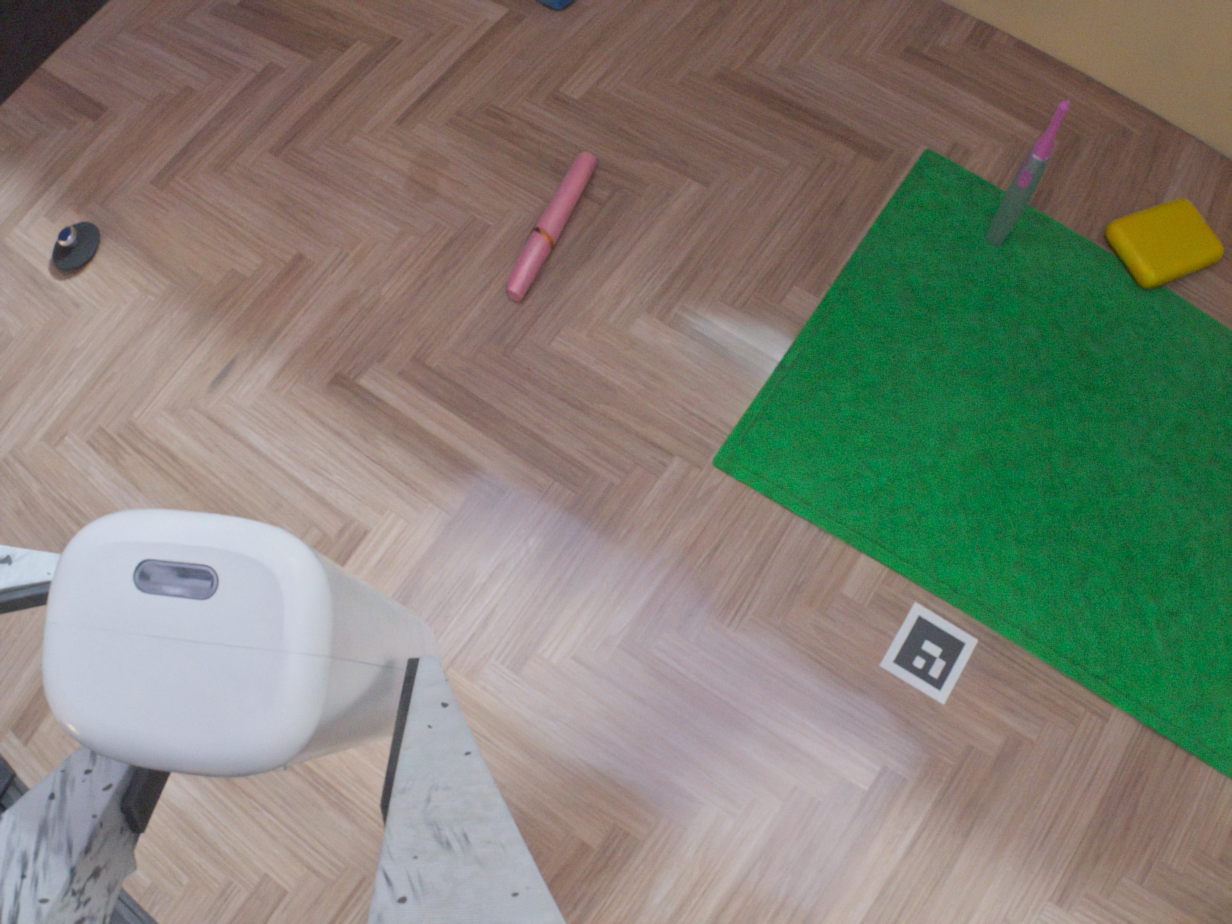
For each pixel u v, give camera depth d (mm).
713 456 610
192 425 628
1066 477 594
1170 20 631
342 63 750
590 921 507
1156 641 551
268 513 602
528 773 539
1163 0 620
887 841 518
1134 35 665
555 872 517
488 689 558
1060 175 690
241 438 623
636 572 583
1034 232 665
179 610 85
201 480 612
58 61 779
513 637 569
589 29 754
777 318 646
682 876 515
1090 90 725
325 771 540
